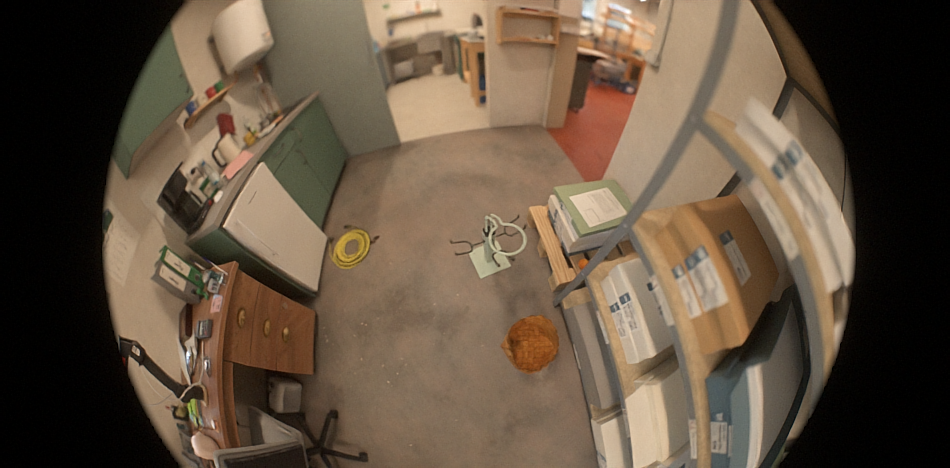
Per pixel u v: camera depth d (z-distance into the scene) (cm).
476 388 90.4
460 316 112.0
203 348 26.9
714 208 31.3
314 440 57.4
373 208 158.8
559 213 110.3
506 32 130.2
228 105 61.4
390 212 155.2
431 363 98.0
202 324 30.4
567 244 106.8
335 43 101.1
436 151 195.4
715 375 19.3
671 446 24.9
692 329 28.7
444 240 139.3
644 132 87.5
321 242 131.1
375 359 98.2
